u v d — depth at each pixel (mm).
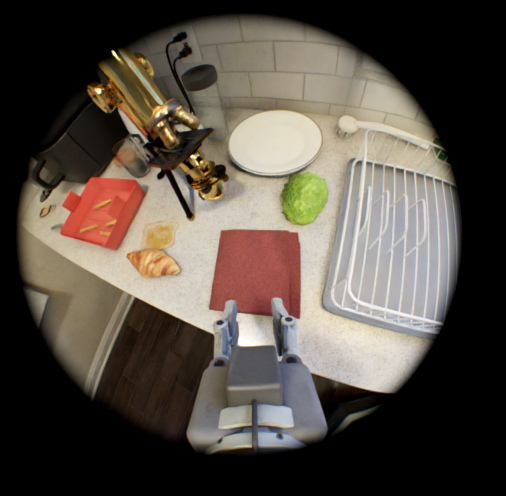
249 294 350
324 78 440
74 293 952
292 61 430
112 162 622
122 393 1114
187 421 998
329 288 345
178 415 1019
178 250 435
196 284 395
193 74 407
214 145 555
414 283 317
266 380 102
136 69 226
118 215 442
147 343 1231
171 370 1138
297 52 406
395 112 436
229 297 354
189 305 380
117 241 455
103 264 458
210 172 355
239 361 118
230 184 485
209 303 375
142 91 243
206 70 398
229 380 104
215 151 544
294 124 520
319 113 533
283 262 362
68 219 483
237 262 379
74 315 969
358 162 441
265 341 330
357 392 915
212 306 357
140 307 1344
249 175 486
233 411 99
